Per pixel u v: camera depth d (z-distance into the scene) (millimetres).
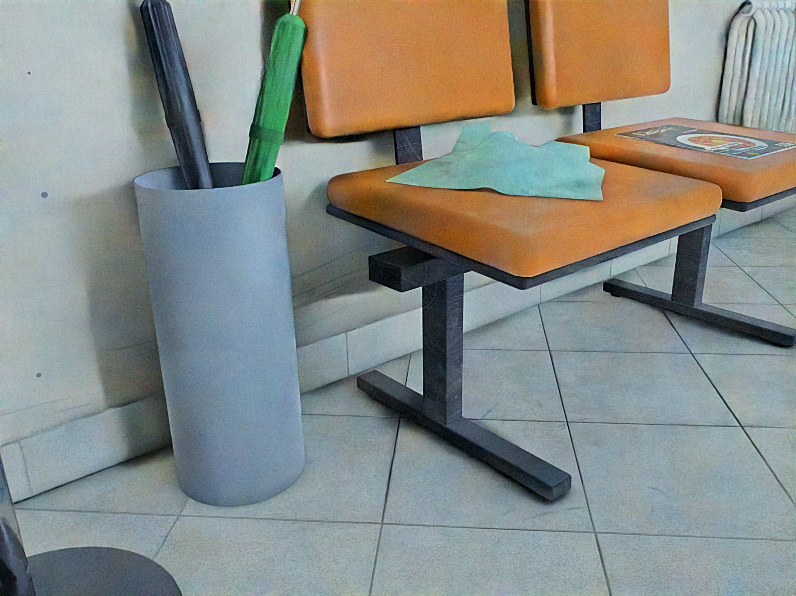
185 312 962
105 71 1022
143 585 899
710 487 1096
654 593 895
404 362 1522
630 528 1011
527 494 1088
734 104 2107
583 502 1068
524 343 1601
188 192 901
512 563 950
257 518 1049
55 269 1048
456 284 1140
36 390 1076
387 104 1198
